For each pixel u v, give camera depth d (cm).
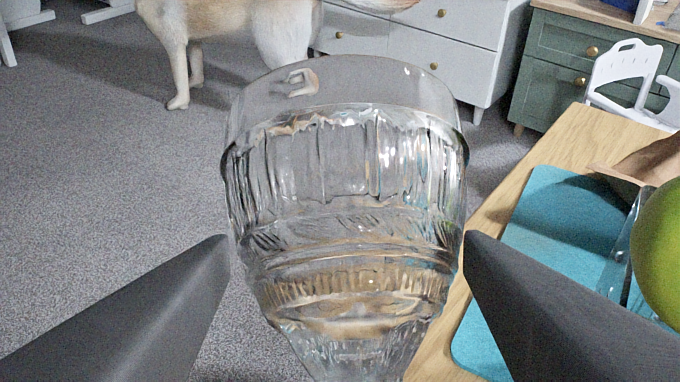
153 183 172.8
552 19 174.3
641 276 18.6
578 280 42.6
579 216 49.1
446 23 194.6
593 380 7.7
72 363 8.2
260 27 177.6
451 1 189.7
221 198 168.4
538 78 186.8
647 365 7.8
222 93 223.6
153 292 11.1
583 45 172.9
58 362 8.2
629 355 8.1
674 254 17.1
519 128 203.6
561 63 179.0
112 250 147.9
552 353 9.0
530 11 200.3
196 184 173.5
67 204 162.5
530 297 10.6
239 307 134.3
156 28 191.8
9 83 222.7
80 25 276.4
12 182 169.8
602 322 9.2
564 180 53.6
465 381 35.4
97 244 149.5
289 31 176.1
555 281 11.3
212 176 177.3
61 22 278.7
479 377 35.6
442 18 194.7
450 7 190.9
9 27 265.3
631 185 45.3
